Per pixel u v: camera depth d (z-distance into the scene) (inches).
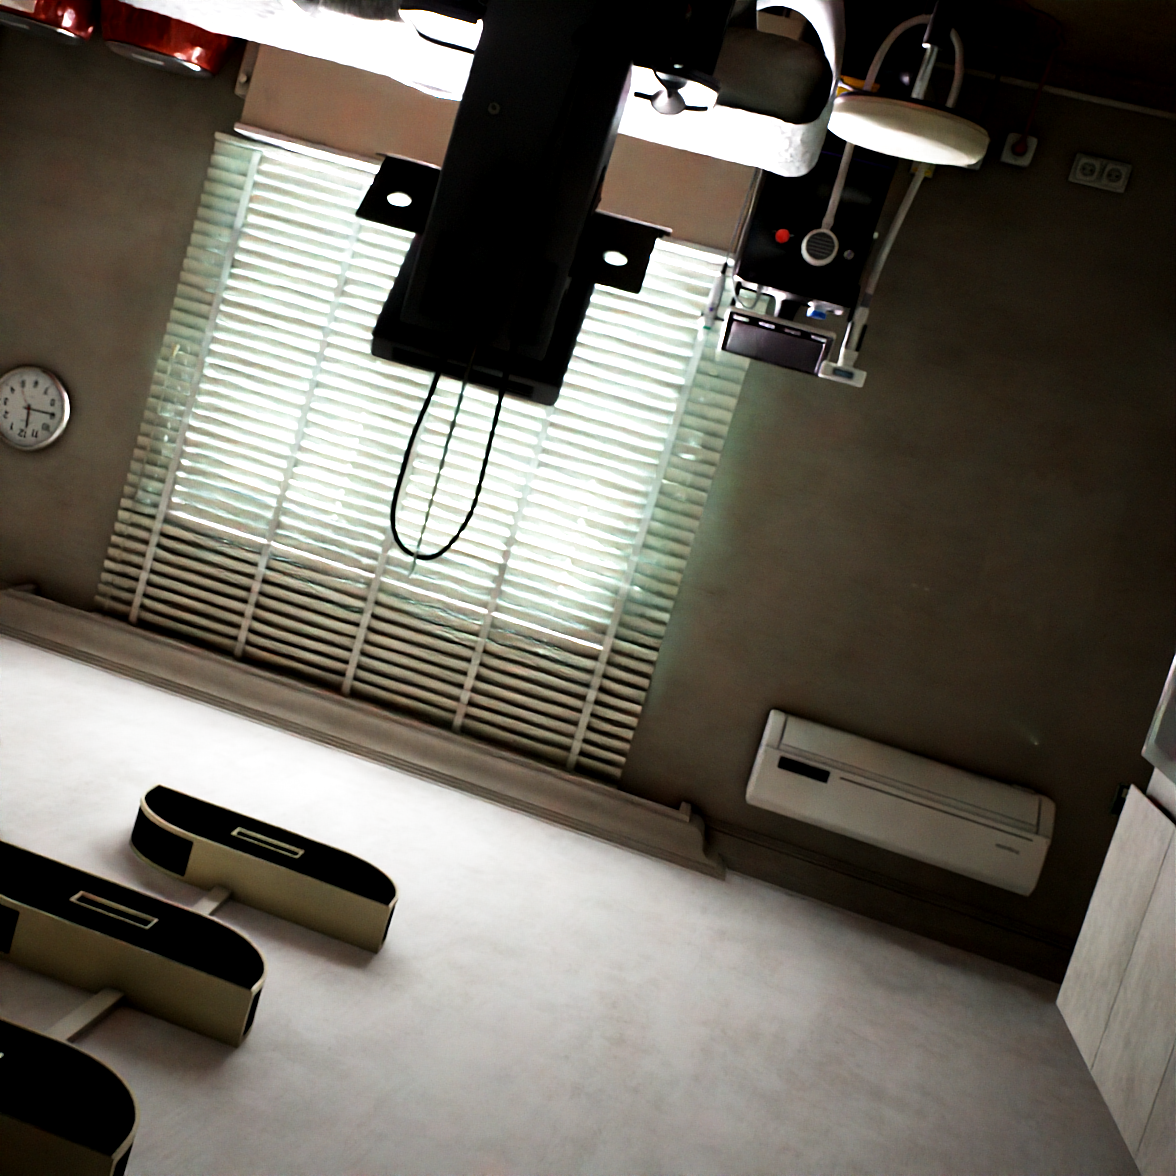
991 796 184.29
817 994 160.18
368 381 199.75
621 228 84.03
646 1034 138.34
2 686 184.99
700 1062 135.83
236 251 202.82
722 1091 131.44
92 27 200.07
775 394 192.34
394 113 192.45
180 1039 114.30
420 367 83.39
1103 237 183.60
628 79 81.54
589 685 196.93
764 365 192.43
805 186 170.18
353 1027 123.77
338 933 139.46
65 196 210.58
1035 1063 158.79
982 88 185.46
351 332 200.88
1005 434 187.03
